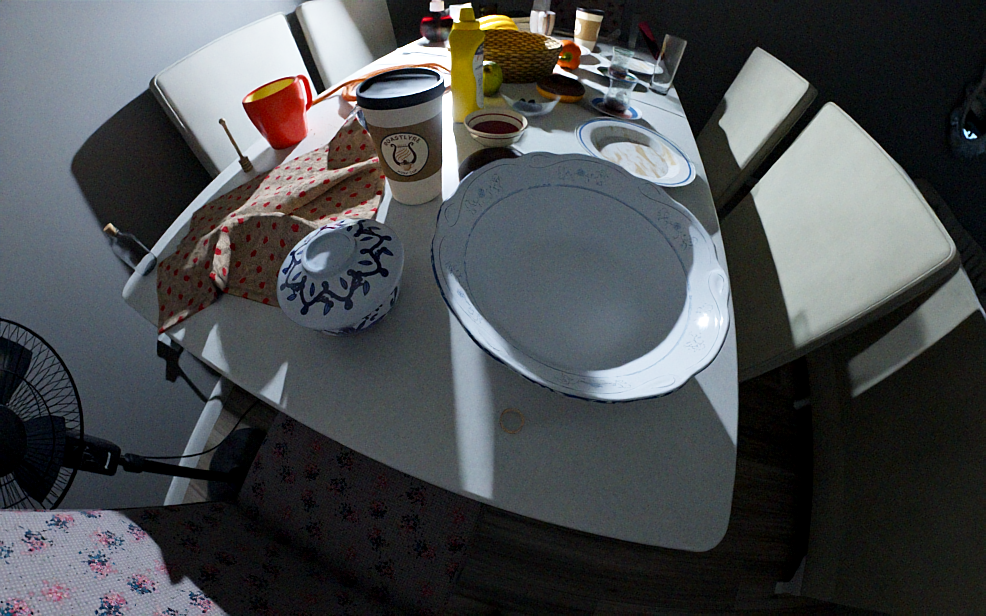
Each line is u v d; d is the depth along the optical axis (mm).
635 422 247
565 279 298
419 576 413
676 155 424
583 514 213
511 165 282
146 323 610
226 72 494
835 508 575
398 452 235
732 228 651
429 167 320
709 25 1029
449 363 271
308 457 492
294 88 377
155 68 369
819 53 781
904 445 390
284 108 384
